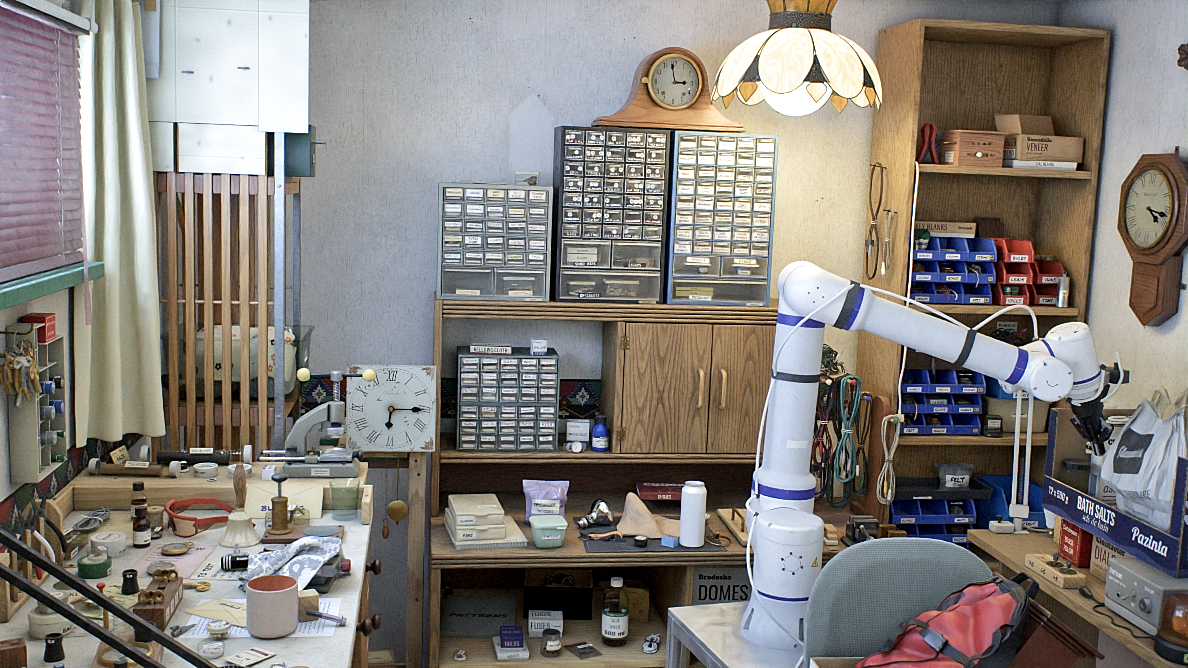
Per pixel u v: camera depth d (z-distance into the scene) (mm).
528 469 3584
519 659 3070
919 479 3667
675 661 2871
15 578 1187
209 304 2733
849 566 2250
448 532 3151
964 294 3427
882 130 3511
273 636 1817
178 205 2983
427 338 3519
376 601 3610
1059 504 2986
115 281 2539
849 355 3723
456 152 3454
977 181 3660
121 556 2174
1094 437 2855
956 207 3662
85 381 2516
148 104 2637
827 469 3408
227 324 2746
